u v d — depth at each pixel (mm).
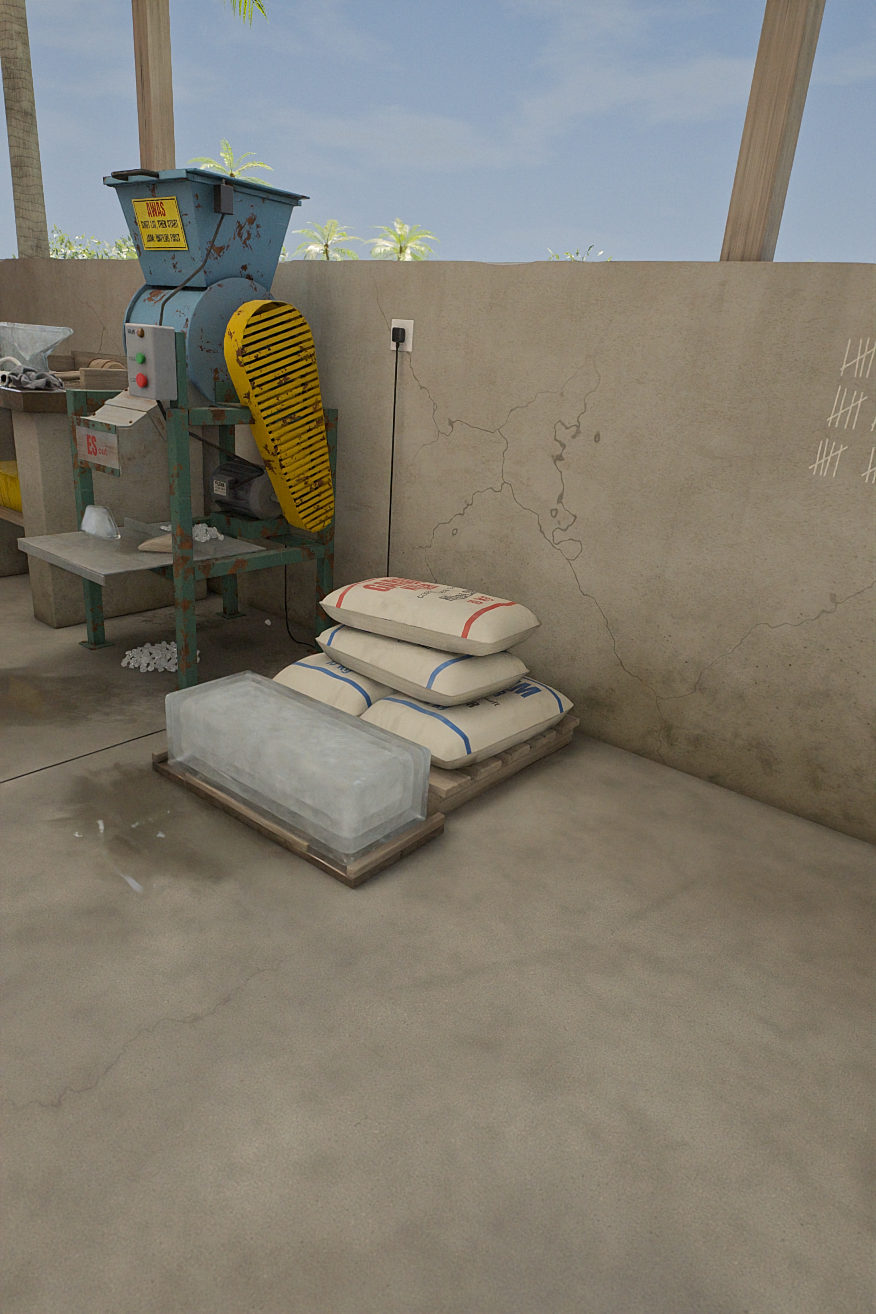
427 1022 1270
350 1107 1118
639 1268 949
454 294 2223
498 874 1646
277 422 2249
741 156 1723
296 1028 1238
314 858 1614
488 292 2155
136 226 2221
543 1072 1198
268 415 2269
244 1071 1158
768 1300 927
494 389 2214
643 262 1882
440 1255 944
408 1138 1081
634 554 2069
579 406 2068
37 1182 987
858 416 1679
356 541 2689
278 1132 1074
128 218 2226
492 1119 1118
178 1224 954
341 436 2618
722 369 1827
